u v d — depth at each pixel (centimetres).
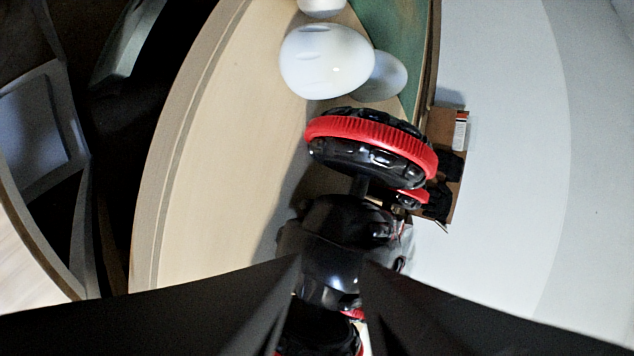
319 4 13.6
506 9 56.6
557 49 42.8
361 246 14.1
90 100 61.3
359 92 21.1
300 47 12.8
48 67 34.1
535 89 51.0
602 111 31.6
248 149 15.9
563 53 42.2
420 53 48.5
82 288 11.1
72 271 13.1
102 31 54.1
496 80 60.9
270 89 16.0
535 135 50.9
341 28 12.3
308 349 13.3
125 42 34.5
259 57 14.4
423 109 58.3
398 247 19.1
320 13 14.5
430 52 57.6
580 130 39.8
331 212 15.4
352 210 15.4
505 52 58.4
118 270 36.8
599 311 21.4
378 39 27.7
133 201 89.1
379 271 5.1
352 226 14.7
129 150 83.0
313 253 14.5
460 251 61.1
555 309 35.9
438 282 62.8
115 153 77.4
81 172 64.8
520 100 54.9
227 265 16.6
